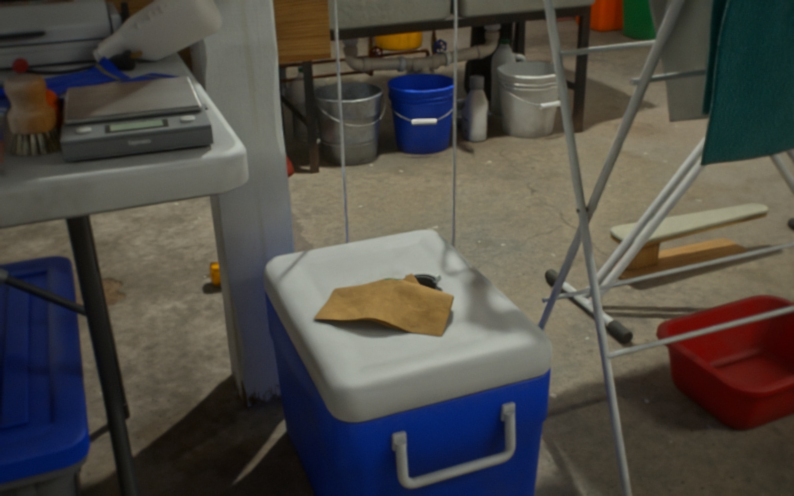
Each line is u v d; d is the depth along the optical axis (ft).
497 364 4.111
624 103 12.467
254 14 4.838
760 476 5.115
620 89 13.177
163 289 7.471
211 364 6.362
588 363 6.265
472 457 4.310
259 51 4.931
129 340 6.701
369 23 9.529
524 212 8.859
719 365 6.176
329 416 4.018
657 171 9.872
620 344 6.492
